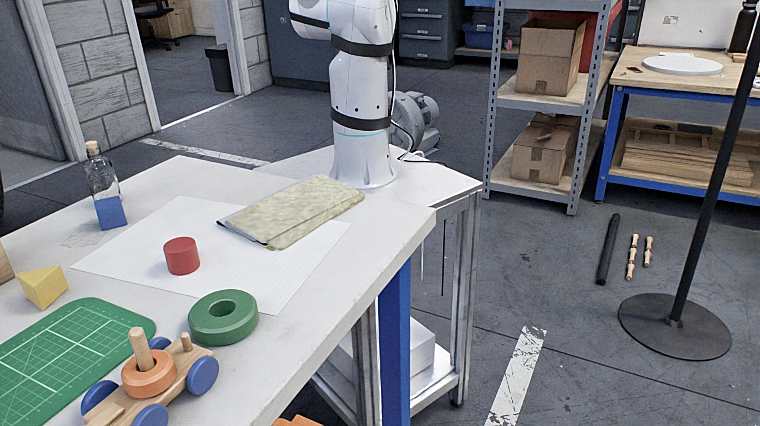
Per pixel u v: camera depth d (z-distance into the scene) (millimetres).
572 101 2294
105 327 550
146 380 429
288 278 622
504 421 1450
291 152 3262
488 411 1482
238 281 620
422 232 736
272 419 471
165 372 438
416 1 4837
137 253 681
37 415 450
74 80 3089
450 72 4944
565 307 1873
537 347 1700
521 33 2337
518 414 1469
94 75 3193
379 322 837
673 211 2469
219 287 610
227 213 771
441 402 1514
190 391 458
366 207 777
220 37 4718
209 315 532
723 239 2242
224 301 555
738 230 2303
